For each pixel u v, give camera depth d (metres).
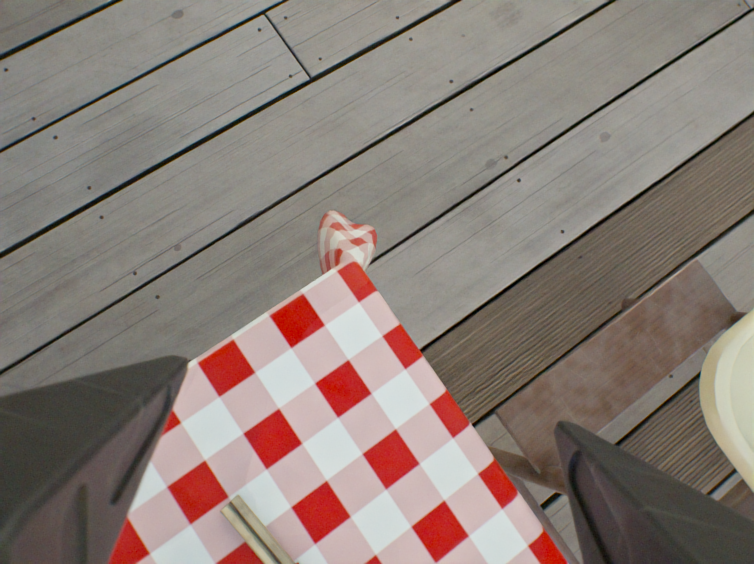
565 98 1.252
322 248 0.472
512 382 1.112
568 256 1.179
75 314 1.041
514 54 1.259
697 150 1.266
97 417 0.079
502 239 1.169
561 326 1.145
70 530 0.069
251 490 0.325
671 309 0.847
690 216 1.231
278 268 1.103
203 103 1.152
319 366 0.344
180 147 1.128
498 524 0.337
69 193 1.084
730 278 1.212
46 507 0.060
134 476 0.089
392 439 0.340
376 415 0.342
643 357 0.827
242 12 1.202
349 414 0.340
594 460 0.099
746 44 1.339
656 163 1.247
